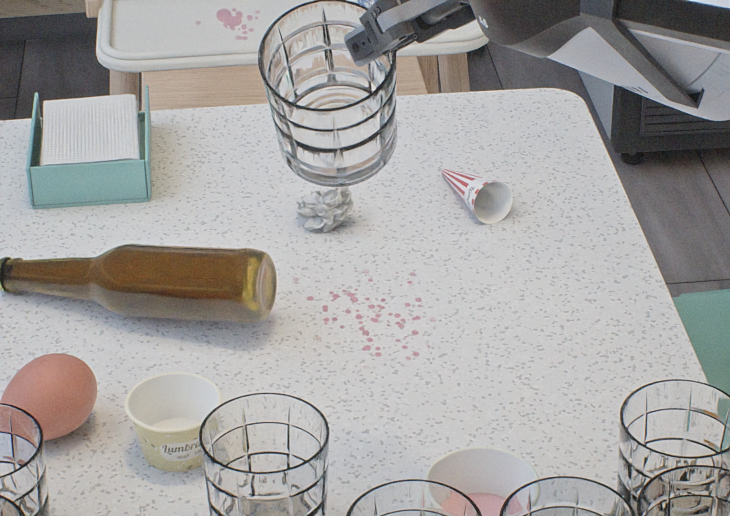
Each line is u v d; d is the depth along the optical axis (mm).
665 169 3097
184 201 1573
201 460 1265
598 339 1393
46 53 3501
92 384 1283
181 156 1640
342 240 1517
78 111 1638
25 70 3440
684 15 717
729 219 2957
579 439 1289
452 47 1766
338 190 1519
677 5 720
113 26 1809
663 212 2977
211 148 1652
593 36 789
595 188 1586
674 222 2950
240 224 1540
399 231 1528
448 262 1487
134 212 1558
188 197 1579
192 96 2126
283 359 1375
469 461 1205
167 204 1569
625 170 3095
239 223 1541
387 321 1416
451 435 1295
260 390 1342
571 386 1343
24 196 1583
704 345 1861
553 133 1671
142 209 1562
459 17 1021
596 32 783
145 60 1742
